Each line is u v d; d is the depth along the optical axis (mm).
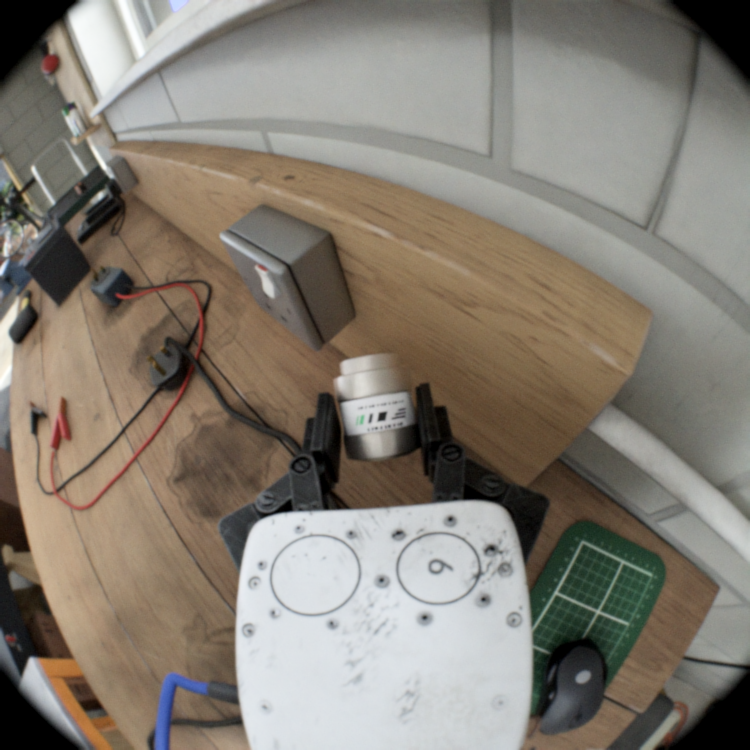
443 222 168
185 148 340
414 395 313
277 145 253
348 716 62
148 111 380
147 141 468
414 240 163
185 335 439
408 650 78
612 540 238
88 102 566
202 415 370
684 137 65
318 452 154
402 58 121
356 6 102
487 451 281
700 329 111
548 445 199
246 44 162
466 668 71
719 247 80
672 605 187
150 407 388
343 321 266
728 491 139
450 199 182
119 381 421
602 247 132
